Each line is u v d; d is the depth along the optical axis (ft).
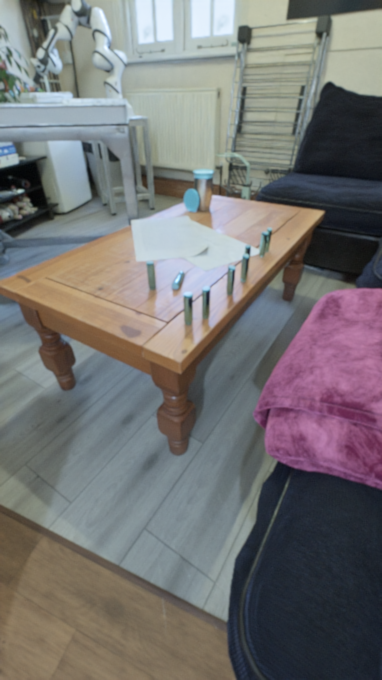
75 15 7.005
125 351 2.357
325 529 1.202
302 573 1.097
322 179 6.186
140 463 2.832
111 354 2.495
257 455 2.885
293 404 1.600
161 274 2.804
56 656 1.857
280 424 1.612
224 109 8.212
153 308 2.352
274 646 0.981
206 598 2.066
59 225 8.153
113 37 8.799
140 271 2.854
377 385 1.456
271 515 1.409
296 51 6.674
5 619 1.990
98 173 9.028
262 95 7.424
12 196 7.065
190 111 8.372
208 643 1.896
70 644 1.897
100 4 8.526
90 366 3.860
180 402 2.413
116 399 3.435
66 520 2.454
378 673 0.930
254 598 1.112
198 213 4.263
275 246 3.314
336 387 1.535
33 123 3.363
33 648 1.884
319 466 1.414
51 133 3.445
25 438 3.050
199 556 2.255
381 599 1.057
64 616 2.000
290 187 5.338
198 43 7.913
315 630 0.970
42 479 2.720
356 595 1.044
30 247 6.963
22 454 2.913
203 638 1.913
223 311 2.319
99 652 1.869
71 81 10.279
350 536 1.174
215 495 2.599
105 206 9.545
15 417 3.252
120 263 2.996
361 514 1.239
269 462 2.829
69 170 8.631
